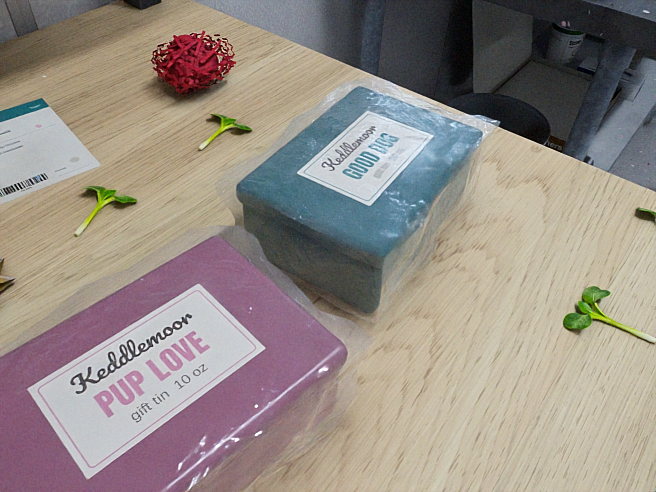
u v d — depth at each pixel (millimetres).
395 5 1374
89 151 520
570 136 1007
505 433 343
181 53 556
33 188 481
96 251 434
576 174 526
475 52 1652
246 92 603
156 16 722
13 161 506
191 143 535
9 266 420
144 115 565
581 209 491
